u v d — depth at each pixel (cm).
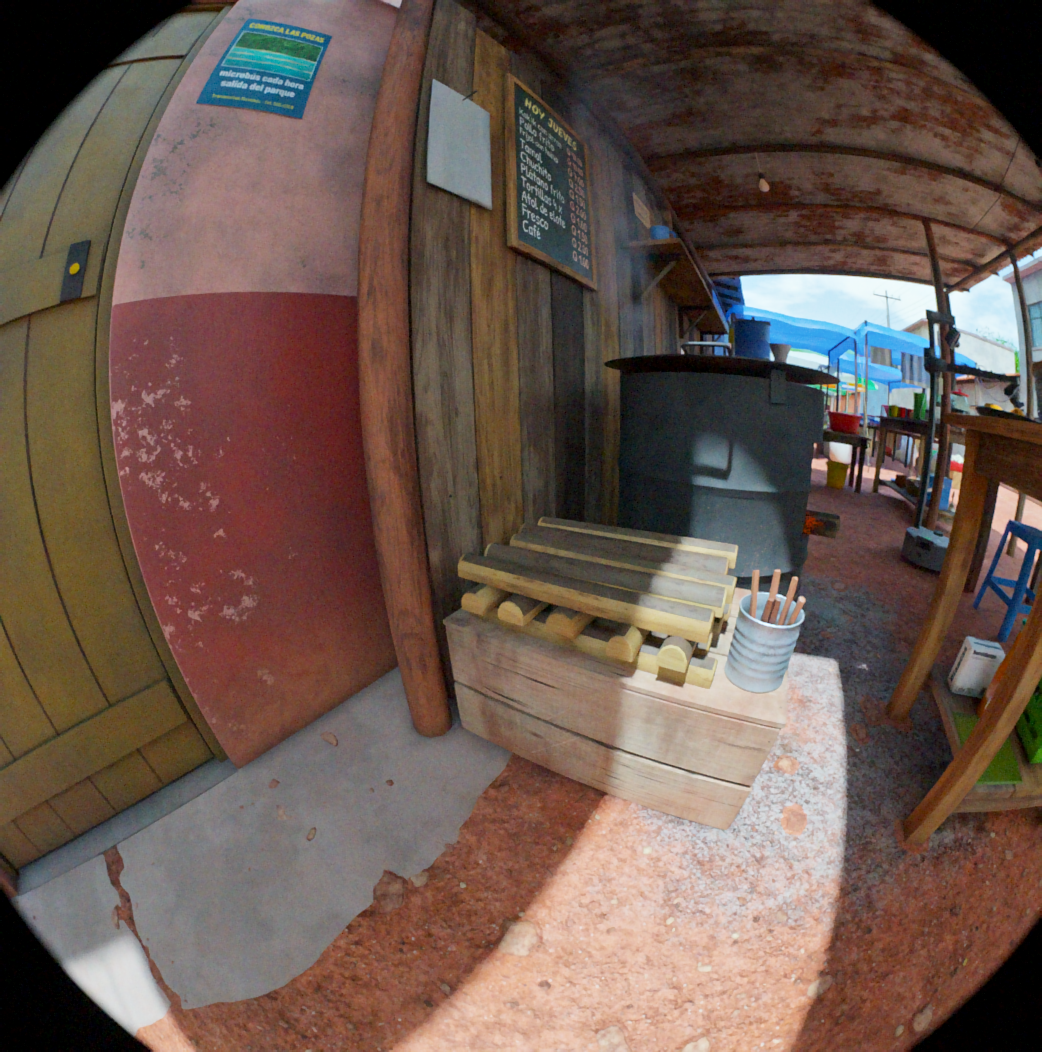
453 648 73.4
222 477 56.9
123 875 23.5
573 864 50.0
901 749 54.4
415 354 61.5
